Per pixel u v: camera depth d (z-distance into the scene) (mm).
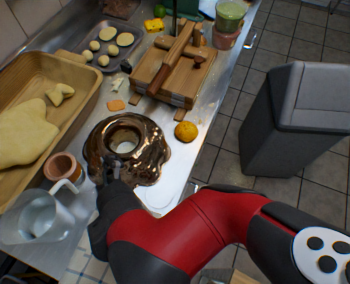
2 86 730
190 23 820
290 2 2655
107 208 385
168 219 312
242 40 989
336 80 985
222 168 1653
